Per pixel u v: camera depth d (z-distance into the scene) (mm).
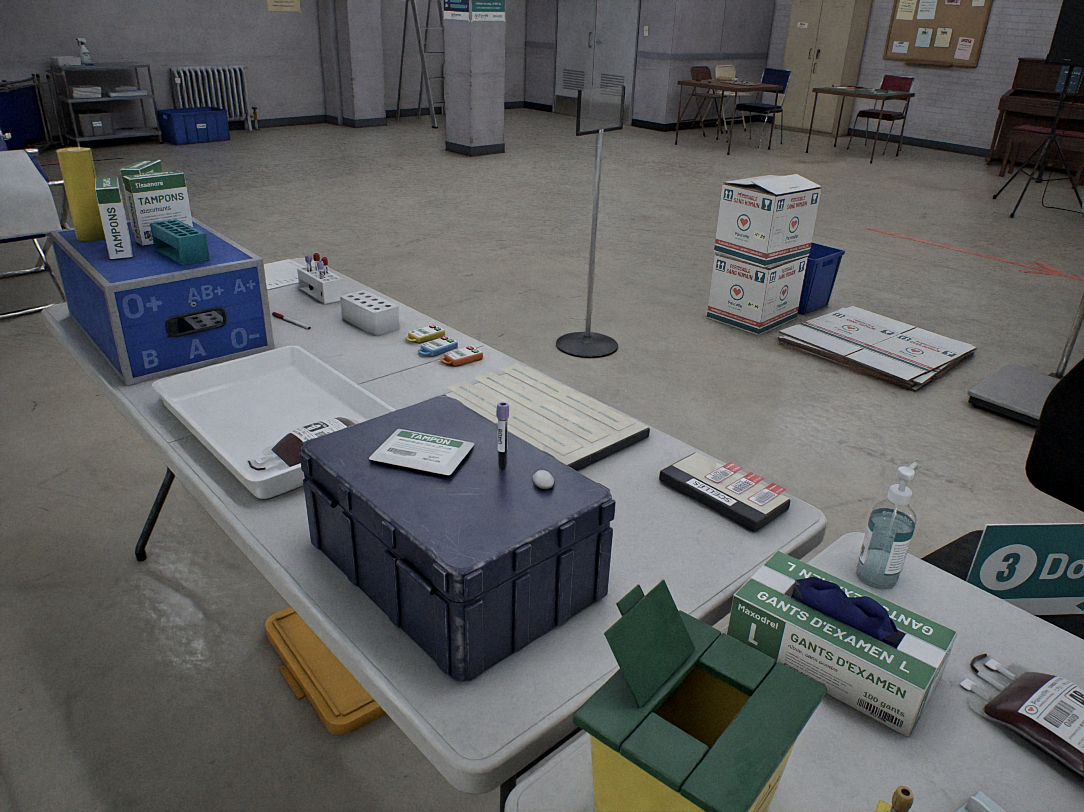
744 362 3692
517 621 964
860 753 877
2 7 7433
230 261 1695
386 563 984
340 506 1055
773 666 753
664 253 5263
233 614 2084
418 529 941
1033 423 3179
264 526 1215
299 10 9355
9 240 3747
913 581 1150
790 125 10879
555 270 4846
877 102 10354
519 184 7067
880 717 913
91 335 1796
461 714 909
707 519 1273
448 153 8358
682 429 3087
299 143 8637
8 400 3105
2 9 7439
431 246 5219
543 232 5630
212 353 1721
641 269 4927
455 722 898
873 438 3075
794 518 1284
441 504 989
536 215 6068
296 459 1349
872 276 4979
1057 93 8487
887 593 1124
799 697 716
